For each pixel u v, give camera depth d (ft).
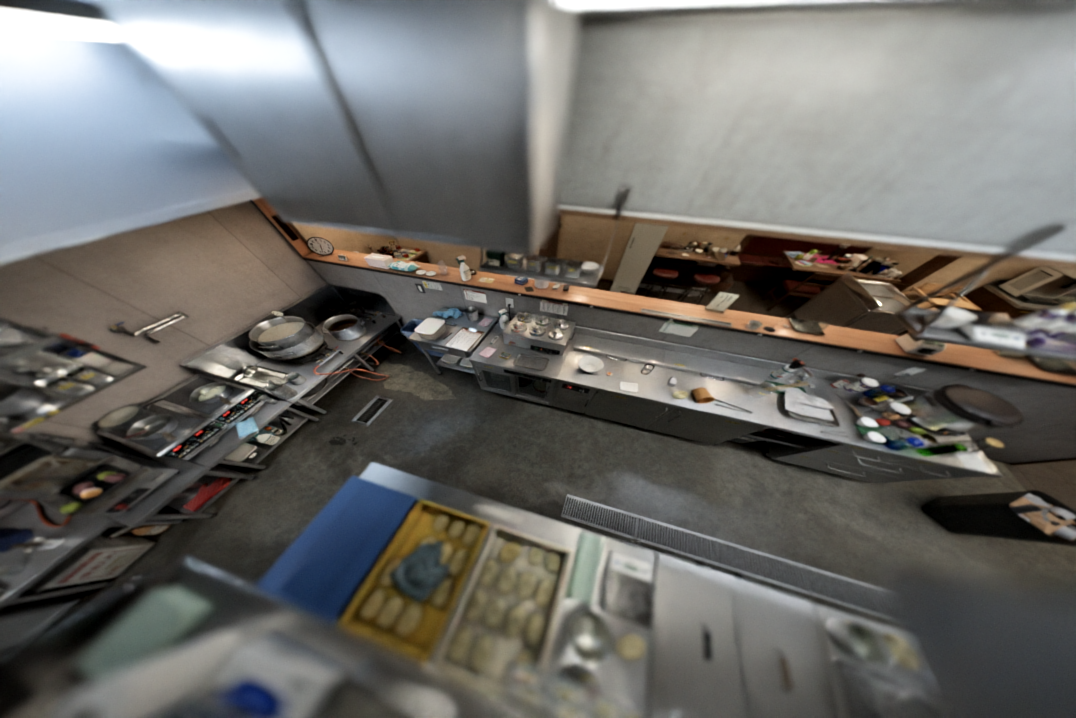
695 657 3.322
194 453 5.913
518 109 2.160
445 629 3.474
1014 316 9.170
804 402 5.932
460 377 9.588
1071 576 5.814
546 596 3.597
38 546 4.646
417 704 1.899
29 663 1.860
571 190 4.489
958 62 2.552
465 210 3.081
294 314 8.469
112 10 2.292
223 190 4.496
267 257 7.468
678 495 6.876
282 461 7.359
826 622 3.559
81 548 5.090
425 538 4.143
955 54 2.521
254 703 1.764
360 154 2.796
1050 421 5.924
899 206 3.547
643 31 2.893
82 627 2.044
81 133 3.241
